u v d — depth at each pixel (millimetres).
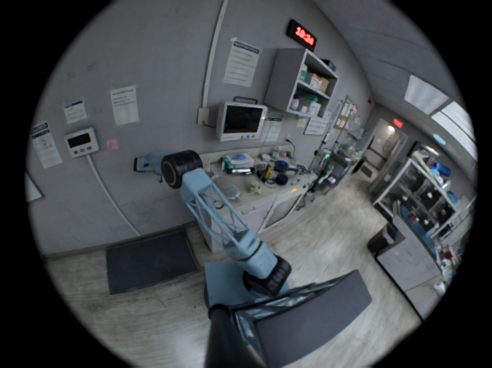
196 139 872
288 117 1210
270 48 652
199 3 270
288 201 1334
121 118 481
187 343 482
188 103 678
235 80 727
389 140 4725
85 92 250
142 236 1111
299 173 1247
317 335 112
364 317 713
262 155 1267
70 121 253
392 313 596
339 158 2098
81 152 365
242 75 723
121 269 753
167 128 701
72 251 497
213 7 318
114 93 375
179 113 687
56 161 253
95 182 538
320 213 2151
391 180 2376
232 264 507
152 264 951
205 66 574
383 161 5277
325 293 185
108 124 444
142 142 649
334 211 2262
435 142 1258
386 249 1316
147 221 1046
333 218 2111
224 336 81
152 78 461
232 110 682
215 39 469
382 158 5286
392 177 2449
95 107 338
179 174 350
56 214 314
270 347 99
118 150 567
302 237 1709
